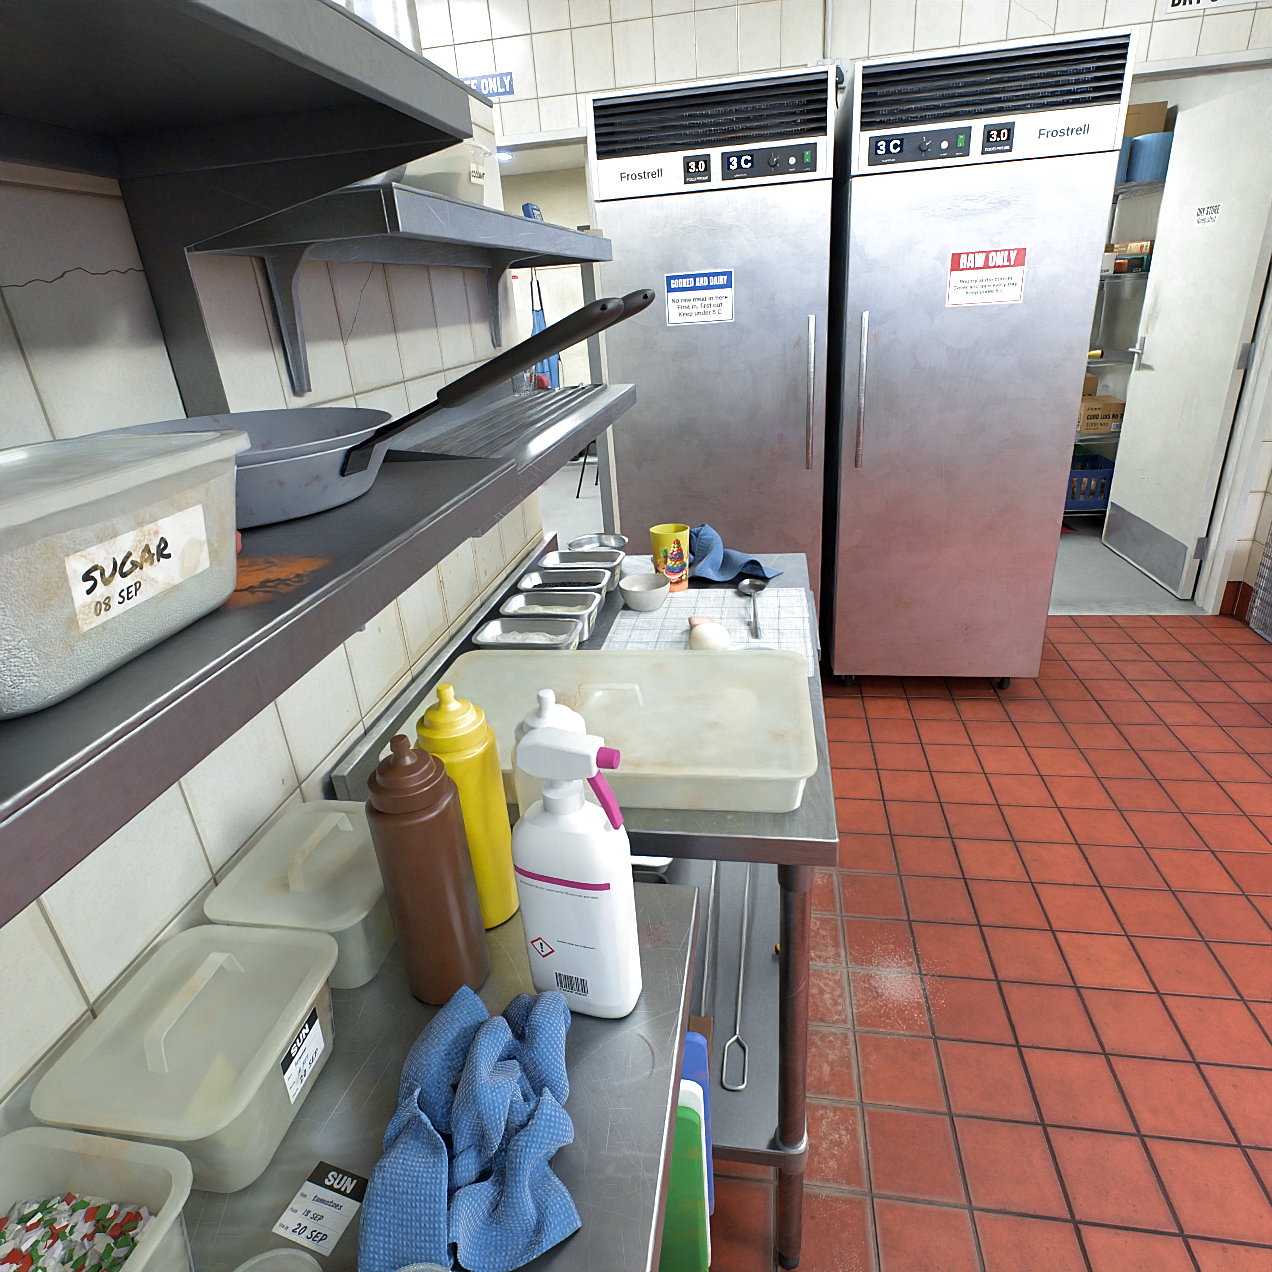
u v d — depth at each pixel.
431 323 1.248
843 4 2.696
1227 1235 1.231
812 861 0.864
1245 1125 1.383
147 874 0.684
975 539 2.528
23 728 0.274
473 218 0.836
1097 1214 1.271
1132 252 3.976
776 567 1.670
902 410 2.405
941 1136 1.402
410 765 0.637
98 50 0.435
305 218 0.684
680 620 1.435
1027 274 2.204
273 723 0.856
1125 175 3.762
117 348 0.651
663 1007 0.688
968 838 2.132
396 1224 0.499
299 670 0.375
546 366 7.070
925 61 2.059
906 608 2.660
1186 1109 1.416
